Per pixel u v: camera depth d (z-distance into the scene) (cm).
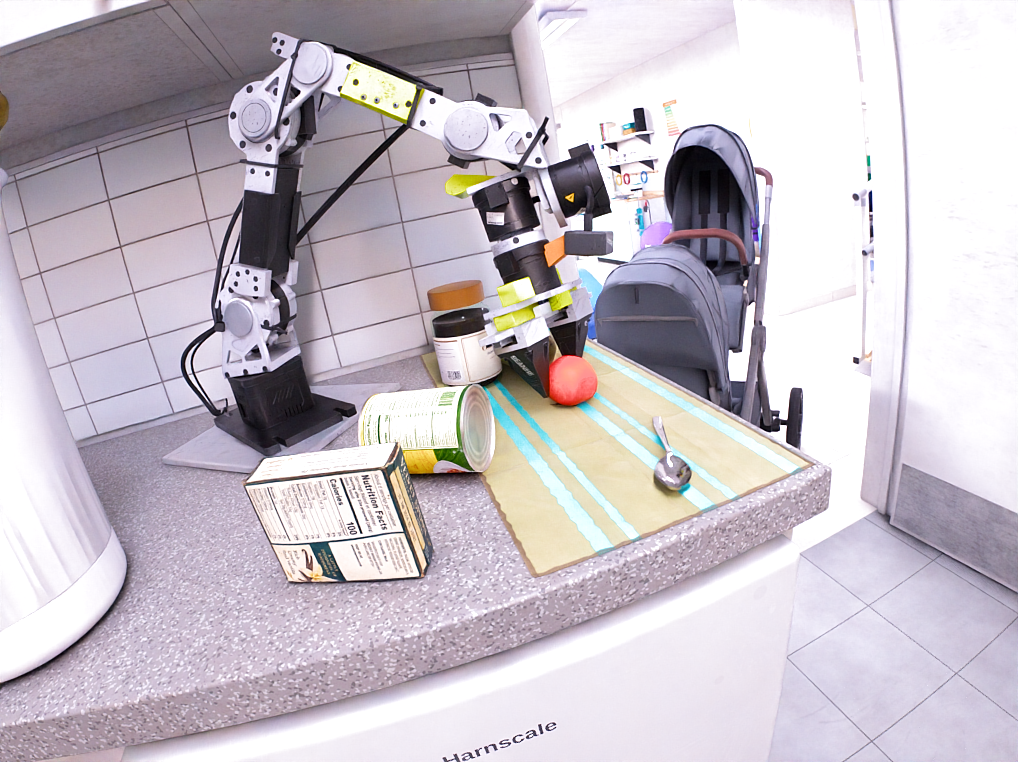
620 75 637.9
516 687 33.3
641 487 40.4
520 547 36.0
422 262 85.2
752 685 42.6
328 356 84.3
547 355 53.9
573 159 51.3
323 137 75.0
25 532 26.8
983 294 105.9
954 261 111.1
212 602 33.8
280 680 27.7
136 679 26.7
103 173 65.3
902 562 133.7
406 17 61.8
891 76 113.5
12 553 25.8
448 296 62.3
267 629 30.8
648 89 590.2
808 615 126.3
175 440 68.4
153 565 39.0
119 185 66.6
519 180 52.2
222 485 52.3
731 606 37.9
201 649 29.2
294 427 60.0
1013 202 92.7
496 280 89.8
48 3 34.3
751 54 320.4
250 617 32.1
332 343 84.0
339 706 31.6
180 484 54.0
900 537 143.4
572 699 35.4
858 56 597.0
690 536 34.3
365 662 29.1
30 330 30.5
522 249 52.5
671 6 373.5
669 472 41.0
